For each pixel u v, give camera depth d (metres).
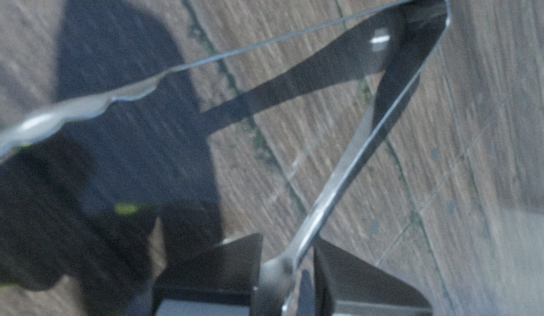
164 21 0.126
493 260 0.314
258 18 0.149
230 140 0.147
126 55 0.120
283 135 0.163
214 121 0.141
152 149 0.128
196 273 0.098
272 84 0.156
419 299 0.093
